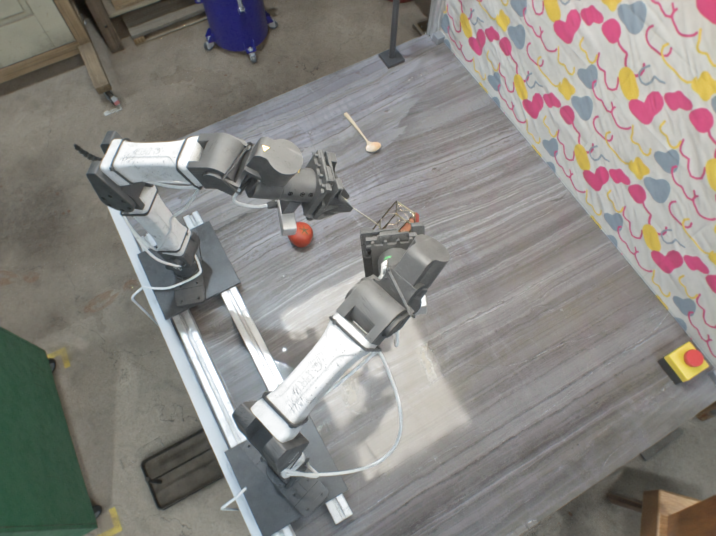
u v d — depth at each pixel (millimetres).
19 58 2622
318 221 1442
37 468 1664
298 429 755
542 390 1264
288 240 1419
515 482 1183
